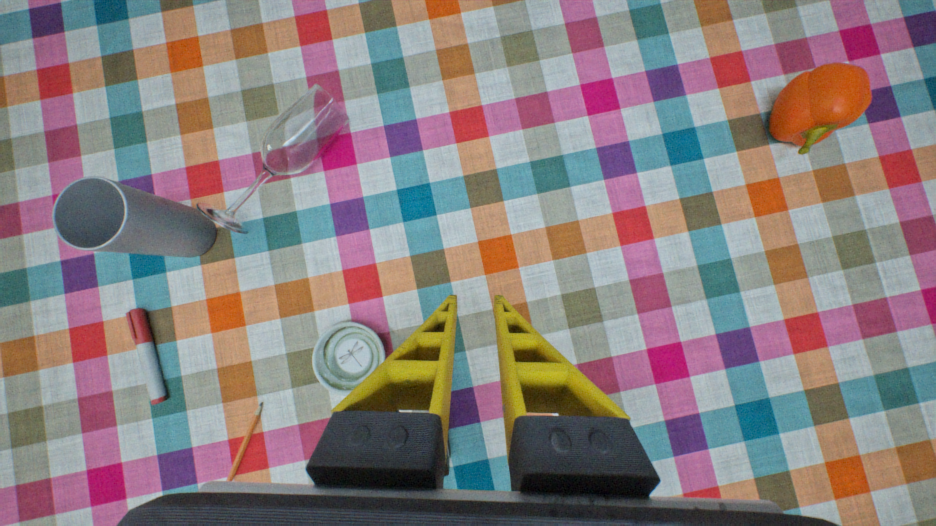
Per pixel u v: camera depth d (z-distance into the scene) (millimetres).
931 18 373
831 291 352
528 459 53
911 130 364
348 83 373
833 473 339
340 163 366
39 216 364
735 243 357
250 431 340
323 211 362
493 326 352
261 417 347
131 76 375
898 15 374
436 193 363
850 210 358
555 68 372
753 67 371
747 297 352
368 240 360
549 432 58
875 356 347
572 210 361
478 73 373
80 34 379
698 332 350
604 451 54
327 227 361
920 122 365
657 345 349
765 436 342
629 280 355
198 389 350
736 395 345
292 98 372
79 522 341
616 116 368
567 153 365
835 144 364
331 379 334
